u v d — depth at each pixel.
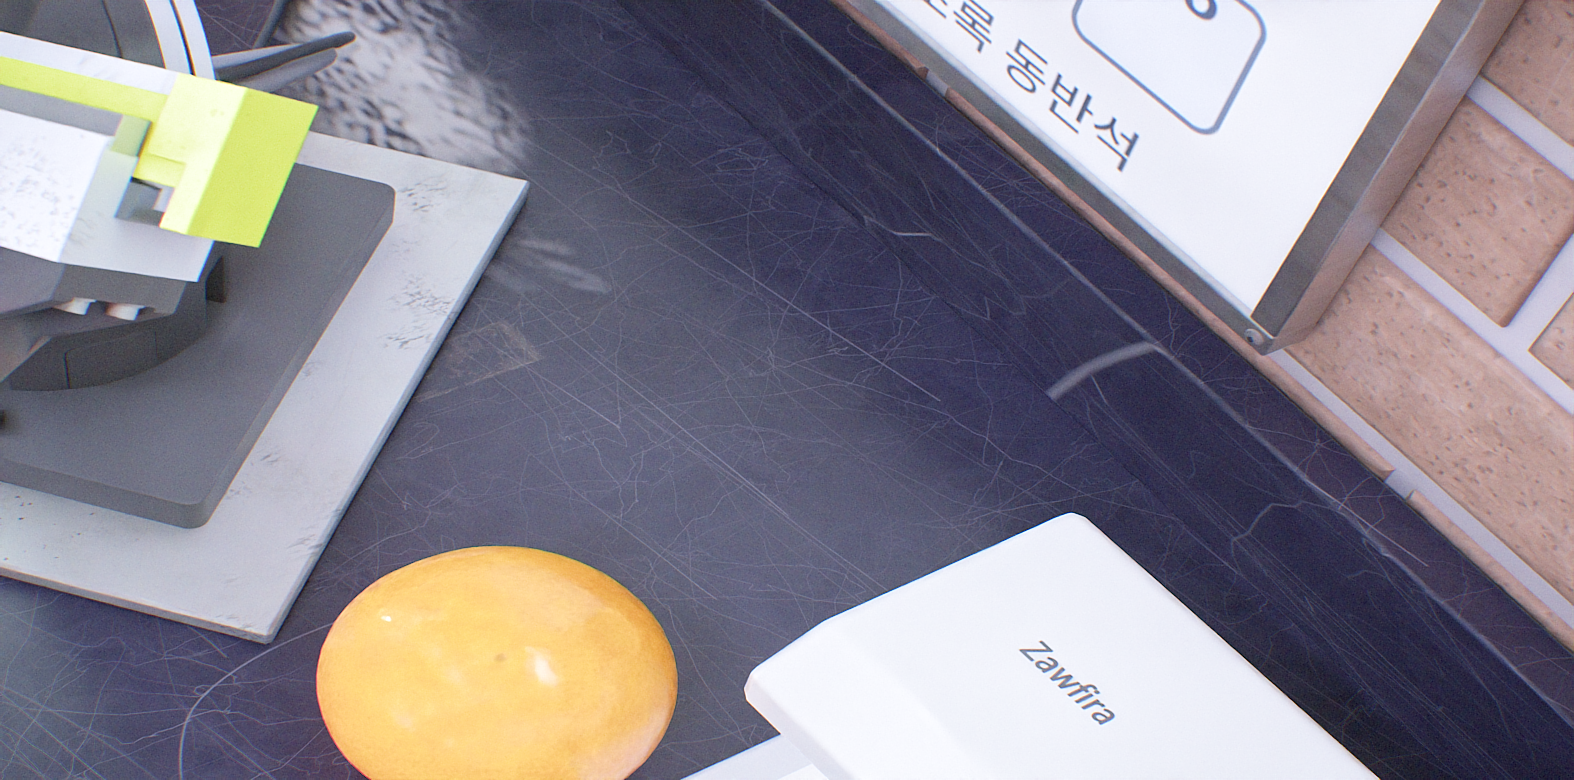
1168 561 0.723
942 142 0.740
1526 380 0.622
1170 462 0.722
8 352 0.470
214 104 0.439
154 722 0.646
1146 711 0.584
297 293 0.716
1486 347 0.627
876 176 0.769
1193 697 0.588
